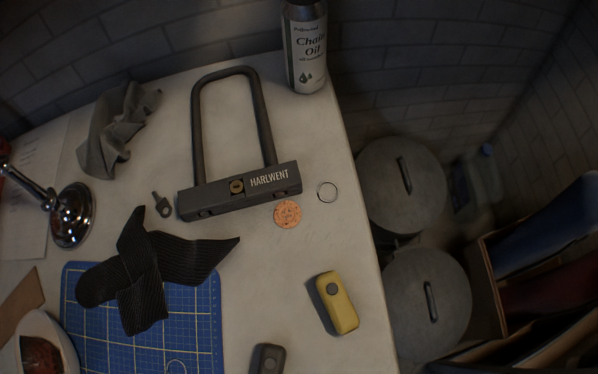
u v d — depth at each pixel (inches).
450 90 31.86
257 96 19.14
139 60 21.08
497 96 33.81
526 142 35.07
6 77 16.11
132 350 13.92
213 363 13.82
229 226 16.69
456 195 44.02
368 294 15.10
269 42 22.94
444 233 45.66
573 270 19.26
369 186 33.51
